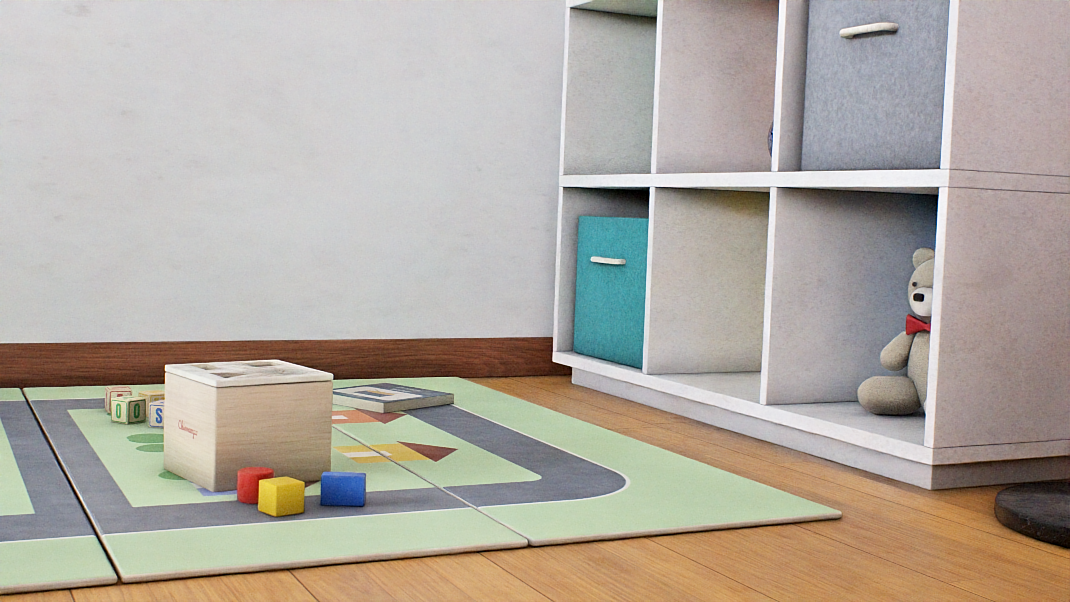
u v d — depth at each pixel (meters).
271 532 1.280
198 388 1.471
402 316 2.503
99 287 2.252
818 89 1.839
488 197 2.562
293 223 2.394
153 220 2.283
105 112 2.233
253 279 2.369
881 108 1.719
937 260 1.590
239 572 1.166
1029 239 1.641
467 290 2.558
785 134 1.887
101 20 2.218
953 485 1.657
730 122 2.255
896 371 2.015
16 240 2.187
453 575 1.187
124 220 2.261
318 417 1.516
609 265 2.391
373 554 1.221
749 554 1.299
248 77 2.336
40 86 2.184
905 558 1.305
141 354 2.279
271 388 1.476
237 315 2.362
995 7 1.585
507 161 2.574
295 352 2.401
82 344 2.234
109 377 2.258
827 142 1.821
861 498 1.580
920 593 1.184
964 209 1.589
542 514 1.398
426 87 2.487
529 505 1.438
